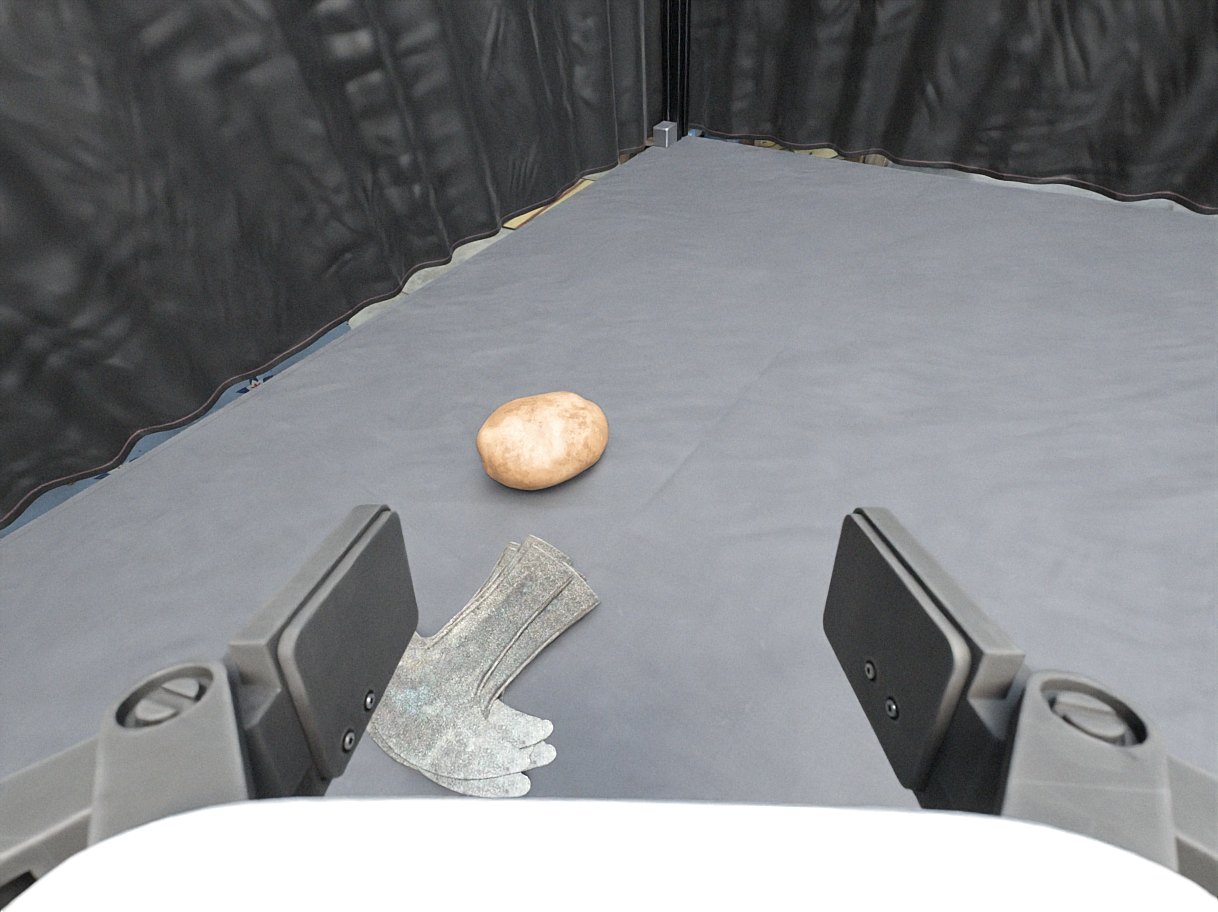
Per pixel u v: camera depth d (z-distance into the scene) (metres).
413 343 0.558
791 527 0.369
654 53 0.794
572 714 0.303
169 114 0.415
